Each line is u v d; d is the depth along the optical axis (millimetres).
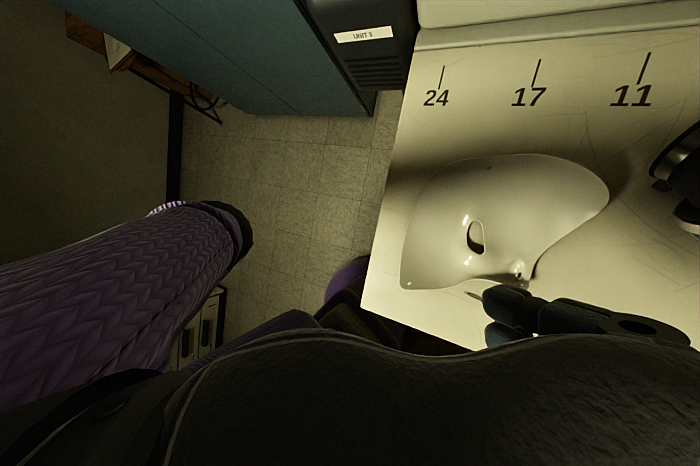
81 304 71
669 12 174
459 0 191
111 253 93
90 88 1342
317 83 897
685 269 182
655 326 60
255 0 551
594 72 194
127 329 81
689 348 51
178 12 643
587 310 71
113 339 75
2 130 1115
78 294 73
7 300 62
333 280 1174
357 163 1241
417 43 248
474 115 232
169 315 102
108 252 93
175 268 114
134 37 815
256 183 1558
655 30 178
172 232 131
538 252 216
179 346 1468
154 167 1727
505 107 221
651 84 181
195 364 305
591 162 199
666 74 177
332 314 771
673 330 58
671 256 185
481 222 233
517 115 218
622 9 184
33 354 58
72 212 1393
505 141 224
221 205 257
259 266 1616
